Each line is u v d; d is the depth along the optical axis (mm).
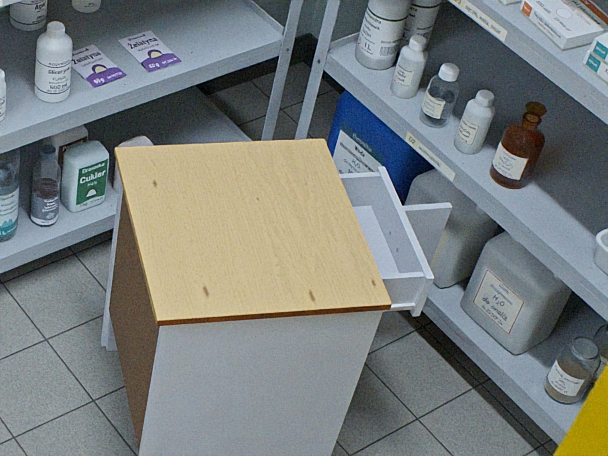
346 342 2296
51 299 2938
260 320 2208
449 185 2782
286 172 2430
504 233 2713
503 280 2685
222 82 3487
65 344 2850
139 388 2462
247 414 2417
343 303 2210
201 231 2302
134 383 2512
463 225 2730
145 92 2695
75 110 2608
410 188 2841
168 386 2309
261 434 2476
